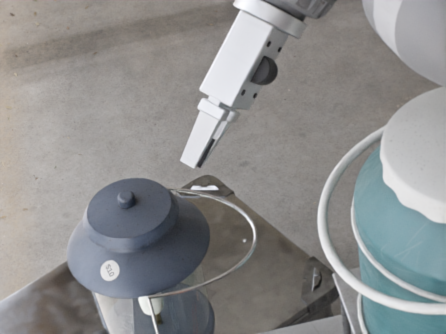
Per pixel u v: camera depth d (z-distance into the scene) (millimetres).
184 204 1069
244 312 1969
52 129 2999
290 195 2665
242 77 1031
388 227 1013
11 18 3434
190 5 3327
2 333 2026
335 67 2996
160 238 1005
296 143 2798
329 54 3042
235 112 1084
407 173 986
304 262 2033
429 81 2890
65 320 2024
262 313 1961
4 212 2786
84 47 3256
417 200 974
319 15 1046
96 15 3370
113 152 2888
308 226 2580
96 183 2810
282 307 1964
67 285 2087
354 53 3027
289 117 2876
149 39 3233
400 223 1004
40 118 3043
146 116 2974
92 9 3397
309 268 2017
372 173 1062
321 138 2796
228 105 1036
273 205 2649
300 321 1961
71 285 2086
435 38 844
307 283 1991
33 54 3273
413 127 1023
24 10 3456
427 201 964
